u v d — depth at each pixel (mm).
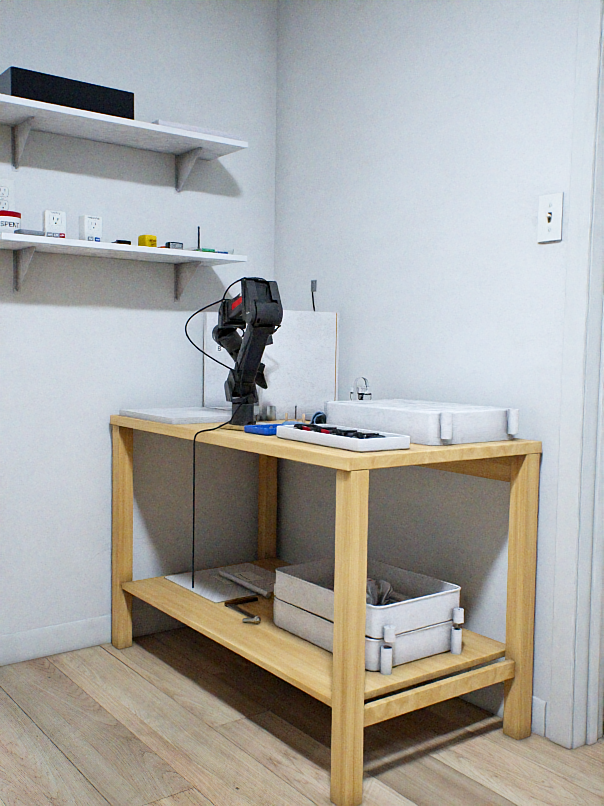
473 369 2328
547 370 2132
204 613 2419
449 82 2372
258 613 2426
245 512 3087
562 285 2089
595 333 2050
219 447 3002
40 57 2539
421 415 2005
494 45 2242
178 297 2850
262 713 2273
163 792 1870
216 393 2884
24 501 2598
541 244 2136
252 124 2995
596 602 2108
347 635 1780
